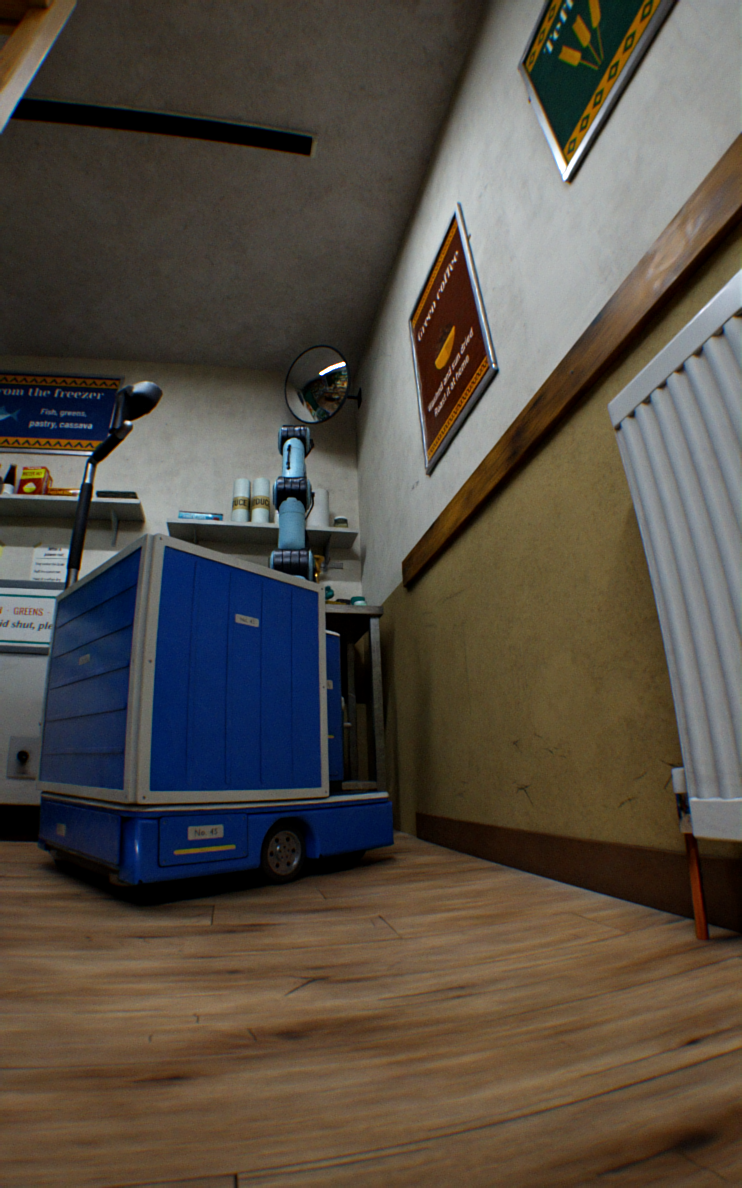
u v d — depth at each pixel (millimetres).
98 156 1767
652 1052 341
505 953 587
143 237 2129
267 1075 346
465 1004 457
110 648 1018
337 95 1632
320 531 2563
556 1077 326
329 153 1836
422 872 1129
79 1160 249
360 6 1379
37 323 2524
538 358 1118
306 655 1232
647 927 619
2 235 2026
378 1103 311
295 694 1173
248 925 745
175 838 875
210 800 946
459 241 1549
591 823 874
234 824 972
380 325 2555
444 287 1676
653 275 737
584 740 920
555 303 1046
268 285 2449
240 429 2871
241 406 2922
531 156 1122
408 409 2058
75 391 2723
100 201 1943
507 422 1263
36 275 2246
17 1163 243
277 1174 246
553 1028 396
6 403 2608
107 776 918
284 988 512
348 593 2692
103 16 1351
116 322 2585
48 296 2371
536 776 1065
